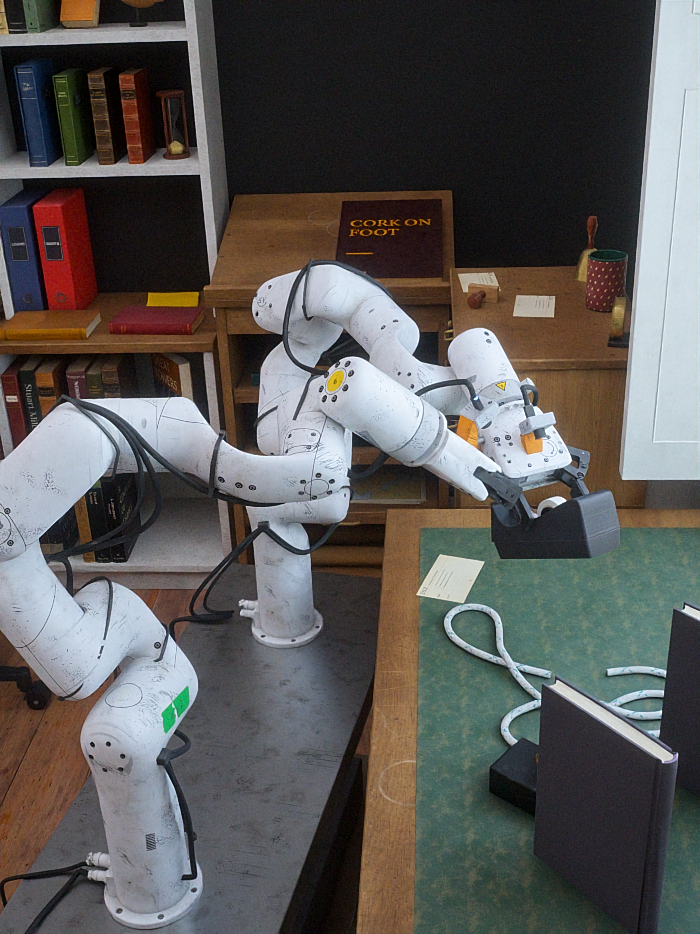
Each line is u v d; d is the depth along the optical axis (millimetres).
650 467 1845
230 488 1241
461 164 2937
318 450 1227
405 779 1361
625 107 2848
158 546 3171
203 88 2687
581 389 1920
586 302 2110
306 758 1663
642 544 1831
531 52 2803
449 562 1800
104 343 2782
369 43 2817
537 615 1660
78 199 2957
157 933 1388
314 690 1807
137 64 2874
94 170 2777
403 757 1396
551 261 3038
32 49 2873
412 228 2712
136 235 3076
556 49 2796
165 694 1333
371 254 2627
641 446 1829
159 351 2781
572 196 2957
